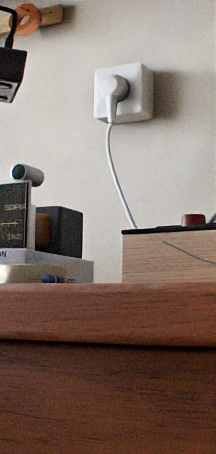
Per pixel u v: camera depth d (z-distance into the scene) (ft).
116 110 3.164
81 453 1.119
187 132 3.169
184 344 0.974
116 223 3.281
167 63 3.262
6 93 1.969
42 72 3.600
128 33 3.387
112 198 3.308
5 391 1.207
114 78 3.145
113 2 3.454
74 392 1.142
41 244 2.680
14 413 1.193
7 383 1.207
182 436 1.042
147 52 3.320
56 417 1.152
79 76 3.487
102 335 1.029
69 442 1.134
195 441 1.030
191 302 0.970
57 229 2.679
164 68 3.266
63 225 2.699
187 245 1.908
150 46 3.317
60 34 3.579
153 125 3.255
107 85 3.154
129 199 3.265
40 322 1.081
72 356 1.160
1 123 3.682
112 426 1.099
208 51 3.169
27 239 2.414
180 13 3.265
